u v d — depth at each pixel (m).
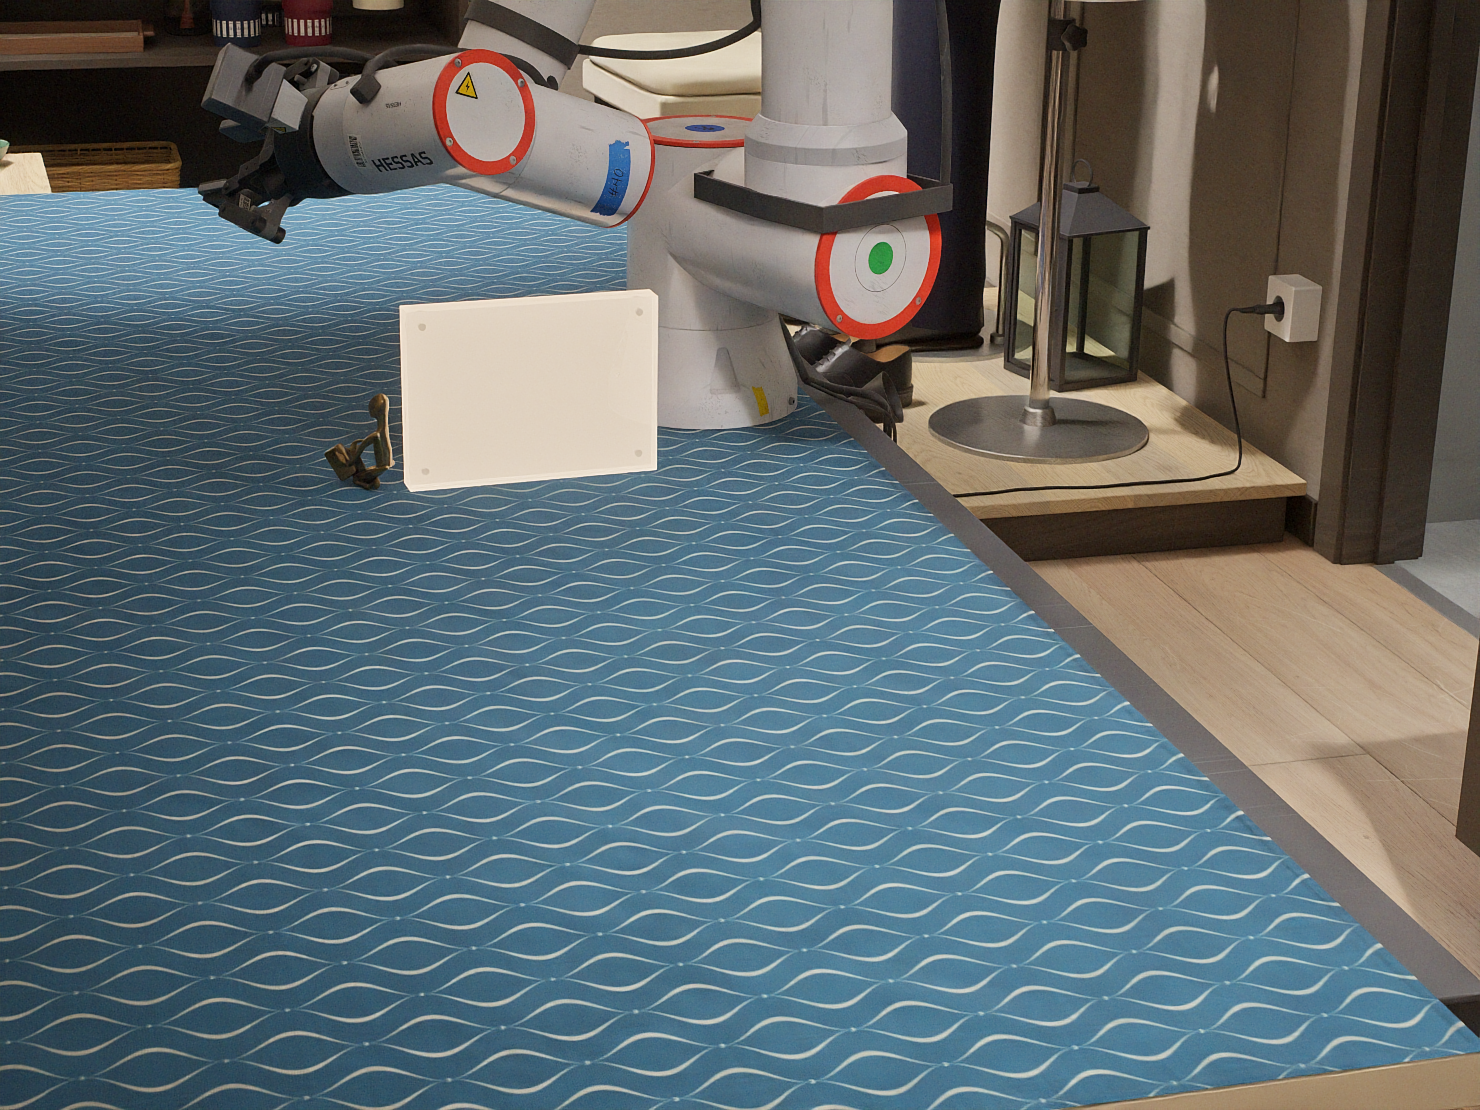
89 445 1.884
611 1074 1.085
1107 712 1.455
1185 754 1.410
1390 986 1.167
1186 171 4.203
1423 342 3.698
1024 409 4.028
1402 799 3.033
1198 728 1.444
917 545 1.712
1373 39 3.566
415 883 1.244
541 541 1.707
